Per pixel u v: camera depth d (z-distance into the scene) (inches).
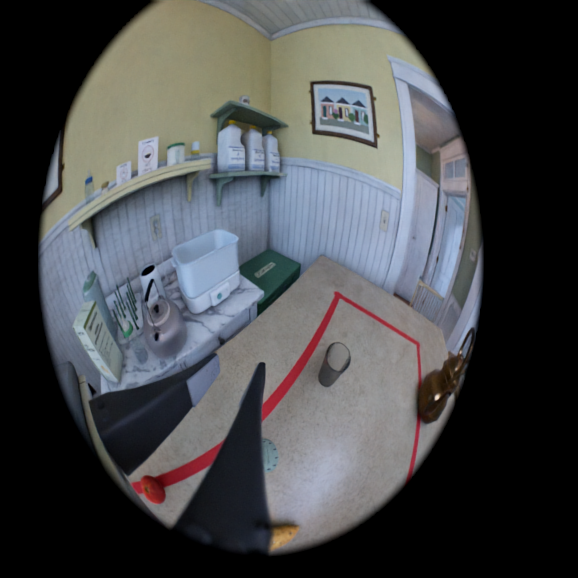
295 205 47.80
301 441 7.67
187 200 30.71
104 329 7.99
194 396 2.01
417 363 7.50
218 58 19.29
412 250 55.31
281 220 53.64
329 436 7.31
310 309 21.88
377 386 9.39
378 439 4.15
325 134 31.78
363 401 8.86
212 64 19.38
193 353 17.03
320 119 31.07
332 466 4.52
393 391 7.45
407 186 17.79
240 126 35.28
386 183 23.17
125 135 12.05
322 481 3.57
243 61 24.76
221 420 9.42
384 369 10.65
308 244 48.26
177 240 31.41
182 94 18.71
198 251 27.05
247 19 13.40
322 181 38.51
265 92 36.45
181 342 16.53
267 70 32.37
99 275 13.81
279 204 52.29
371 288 24.78
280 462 6.18
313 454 6.25
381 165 23.02
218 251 22.18
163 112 17.41
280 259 51.16
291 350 16.46
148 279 18.58
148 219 23.67
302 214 46.88
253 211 50.10
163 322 14.91
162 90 14.20
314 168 38.97
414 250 53.63
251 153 33.81
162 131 19.43
